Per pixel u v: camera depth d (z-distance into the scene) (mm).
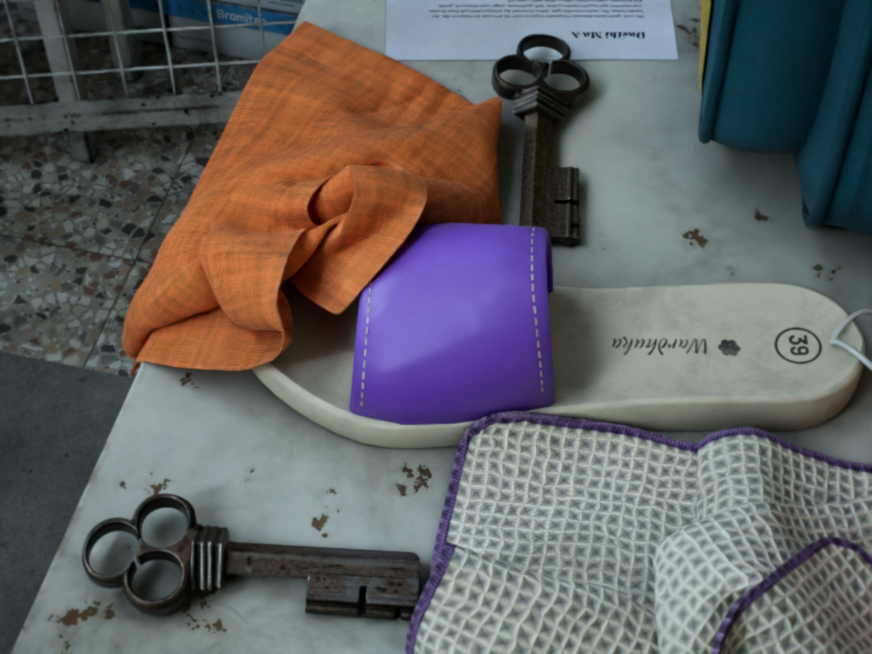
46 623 609
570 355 670
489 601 571
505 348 625
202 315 689
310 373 665
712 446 643
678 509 639
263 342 665
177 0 1879
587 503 640
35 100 1884
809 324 677
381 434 651
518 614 571
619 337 673
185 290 676
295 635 606
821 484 641
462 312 627
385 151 725
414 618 581
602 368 665
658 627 579
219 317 680
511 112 784
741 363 665
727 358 666
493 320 624
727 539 588
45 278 1712
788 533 601
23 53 1935
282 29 1873
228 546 618
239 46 1916
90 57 1931
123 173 1810
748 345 671
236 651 602
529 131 761
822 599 579
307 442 662
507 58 786
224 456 657
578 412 651
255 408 672
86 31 1960
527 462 649
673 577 585
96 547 630
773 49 657
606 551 624
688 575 582
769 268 722
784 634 561
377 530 635
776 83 670
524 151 755
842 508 623
